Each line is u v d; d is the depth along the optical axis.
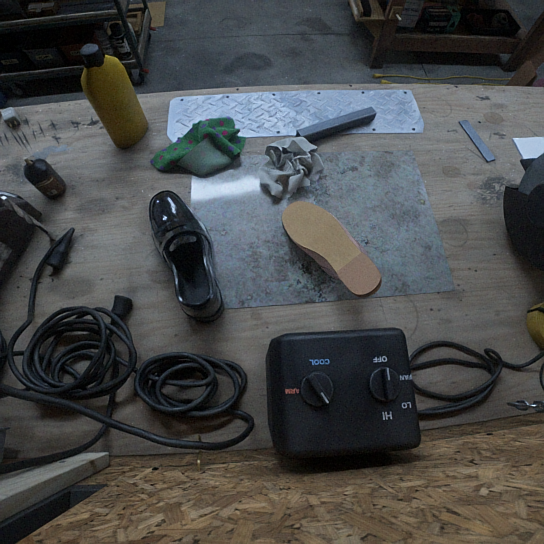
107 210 0.637
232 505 0.228
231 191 0.655
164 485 0.285
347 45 2.144
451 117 0.750
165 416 0.498
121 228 0.622
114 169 0.675
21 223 0.573
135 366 0.487
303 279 0.587
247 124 0.722
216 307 0.513
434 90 0.785
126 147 0.694
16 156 0.689
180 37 2.156
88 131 0.716
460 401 0.507
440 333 0.554
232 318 0.560
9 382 0.510
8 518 0.233
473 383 0.522
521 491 0.194
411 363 0.534
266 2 2.335
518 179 0.685
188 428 0.493
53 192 0.628
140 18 1.915
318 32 2.195
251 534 0.179
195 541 0.174
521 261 0.608
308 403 0.293
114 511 0.223
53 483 0.295
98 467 0.382
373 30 1.808
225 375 0.524
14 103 1.913
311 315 0.564
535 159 0.532
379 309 0.569
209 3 2.324
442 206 0.652
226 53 2.088
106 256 0.599
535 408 0.426
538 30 1.810
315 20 2.252
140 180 0.665
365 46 2.145
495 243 0.622
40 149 0.696
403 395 0.301
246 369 0.529
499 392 0.516
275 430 0.310
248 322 0.558
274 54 2.089
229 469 0.333
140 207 0.640
